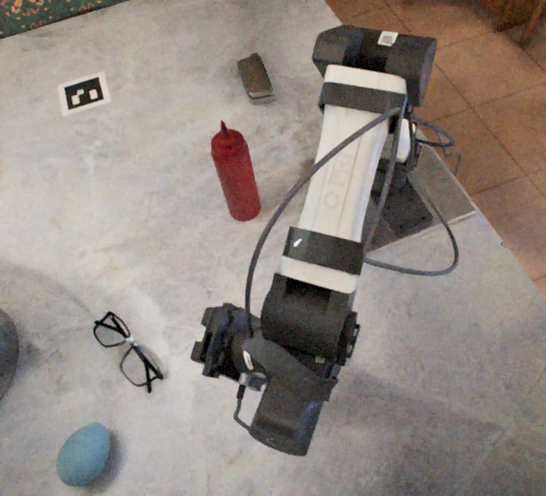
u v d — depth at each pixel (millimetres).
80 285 817
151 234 857
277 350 454
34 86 1080
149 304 789
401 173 787
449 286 763
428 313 743
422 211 809
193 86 1038
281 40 1090
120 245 851
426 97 1995
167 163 936
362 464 646
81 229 875
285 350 452
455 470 634
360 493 629
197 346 537
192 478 655
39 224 888
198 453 670
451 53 2112
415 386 691
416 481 631
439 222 808
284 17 1130
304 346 433
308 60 1050
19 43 1162
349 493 631
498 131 1875
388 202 824
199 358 527
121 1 1209
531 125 1877
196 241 842
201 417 694
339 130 416
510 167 1786
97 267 832
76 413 711
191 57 1086
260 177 901
